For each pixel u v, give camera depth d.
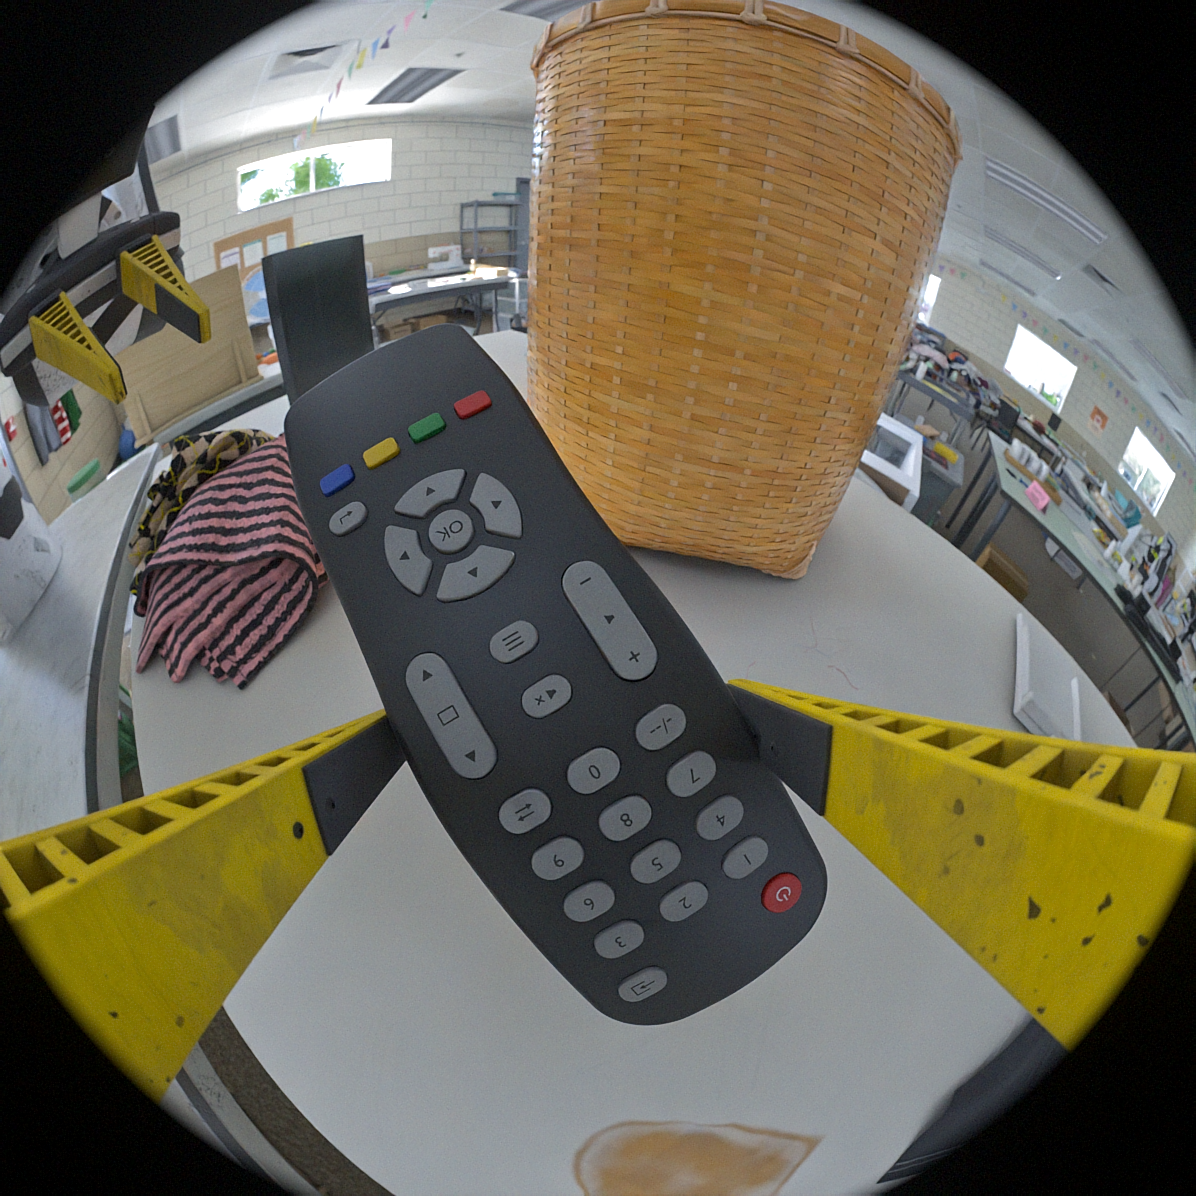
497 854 0.072
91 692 0.152
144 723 0.153
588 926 0.069
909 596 0.274
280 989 0.091
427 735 0.078
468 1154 0.052
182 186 1.097
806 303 0.126
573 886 0.071
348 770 0.063
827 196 0.089
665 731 0.079
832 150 0.071
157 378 0.732
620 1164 0.053
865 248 0.103
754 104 0.065
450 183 3.258
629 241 0.130
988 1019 0.063
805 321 0.132
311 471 0.091
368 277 3.577
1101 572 0.779
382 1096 0.067
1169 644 0.475
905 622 0.254
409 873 0.141
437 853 0.148
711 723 0.081
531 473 0.093
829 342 0.139
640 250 0.131
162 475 0.276
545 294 0.181
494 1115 0.071
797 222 0.101
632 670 0.082
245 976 0.088
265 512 0.203
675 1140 0.062
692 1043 0.099
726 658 0.225
